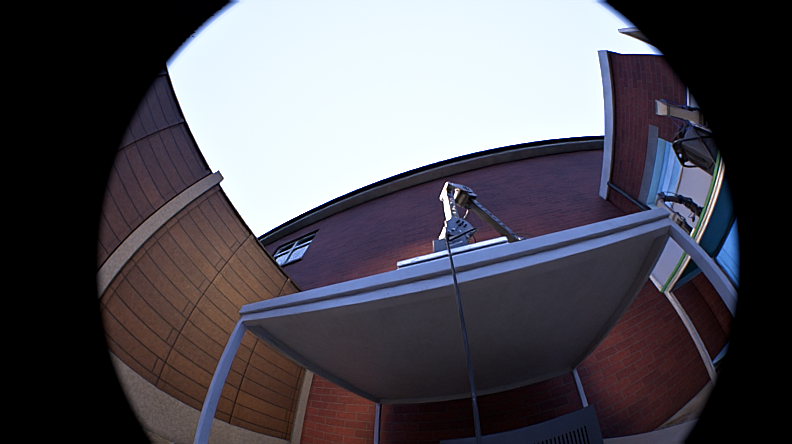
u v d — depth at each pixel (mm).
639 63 606
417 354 656
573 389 1044
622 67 861
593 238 333
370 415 1396
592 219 2132
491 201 3179
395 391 1037
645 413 607
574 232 351
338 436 1290
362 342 598
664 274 819
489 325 537
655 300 1099
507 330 564
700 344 369
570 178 3016
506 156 4242
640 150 1297
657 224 278
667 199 710
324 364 765
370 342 596
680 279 682
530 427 331
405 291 396
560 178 3109
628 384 836
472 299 455
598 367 1056
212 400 300
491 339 598
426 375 820
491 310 487
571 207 2443
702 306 699
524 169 3768
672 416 427
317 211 5260
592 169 3044
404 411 1364
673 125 662
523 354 716
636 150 1363
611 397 852
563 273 405
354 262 3127
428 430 1204
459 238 498
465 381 917
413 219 3516
